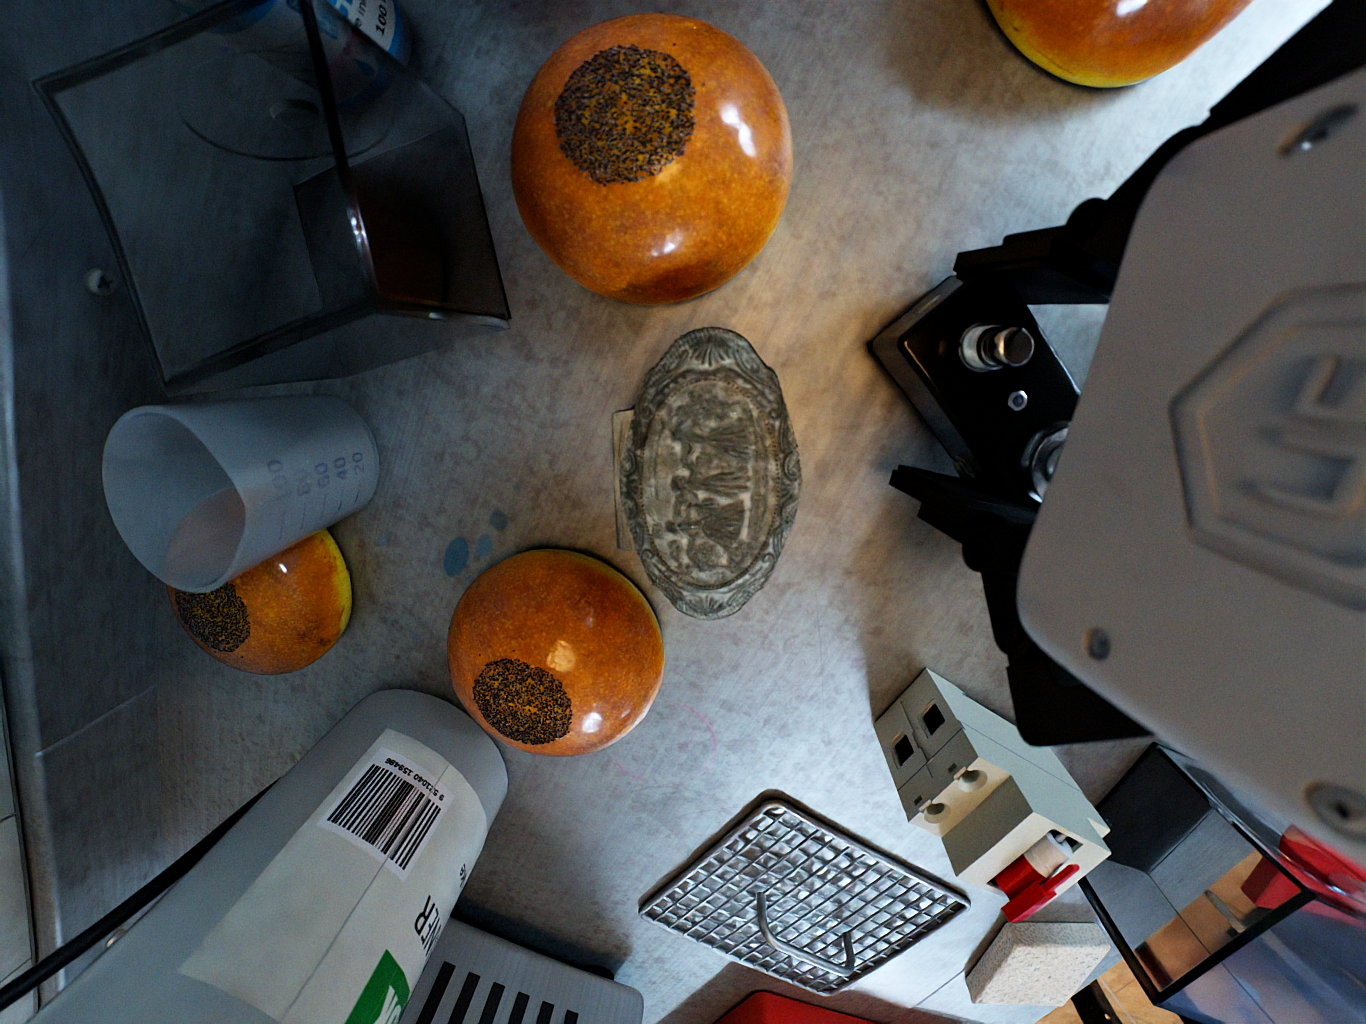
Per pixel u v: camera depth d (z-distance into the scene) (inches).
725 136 4.66
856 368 6.68
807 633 7.93
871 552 7.44
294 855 5.43
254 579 6.89
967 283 4.99
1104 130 5.38
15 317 5.05
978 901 9.63
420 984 8.68
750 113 4.68
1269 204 2.11
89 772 8.69
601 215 5.00
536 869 10.20
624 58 4.38
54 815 8.29
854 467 7.09
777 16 5.39
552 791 9.41
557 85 4.62
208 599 6.71
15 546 6.07
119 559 7.81
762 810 8.92
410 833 6.59
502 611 6.72
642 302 6.13
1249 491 2.17
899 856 9.30
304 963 4.59
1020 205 5.83
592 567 7.32
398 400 7.31
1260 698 2.00
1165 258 2.66
